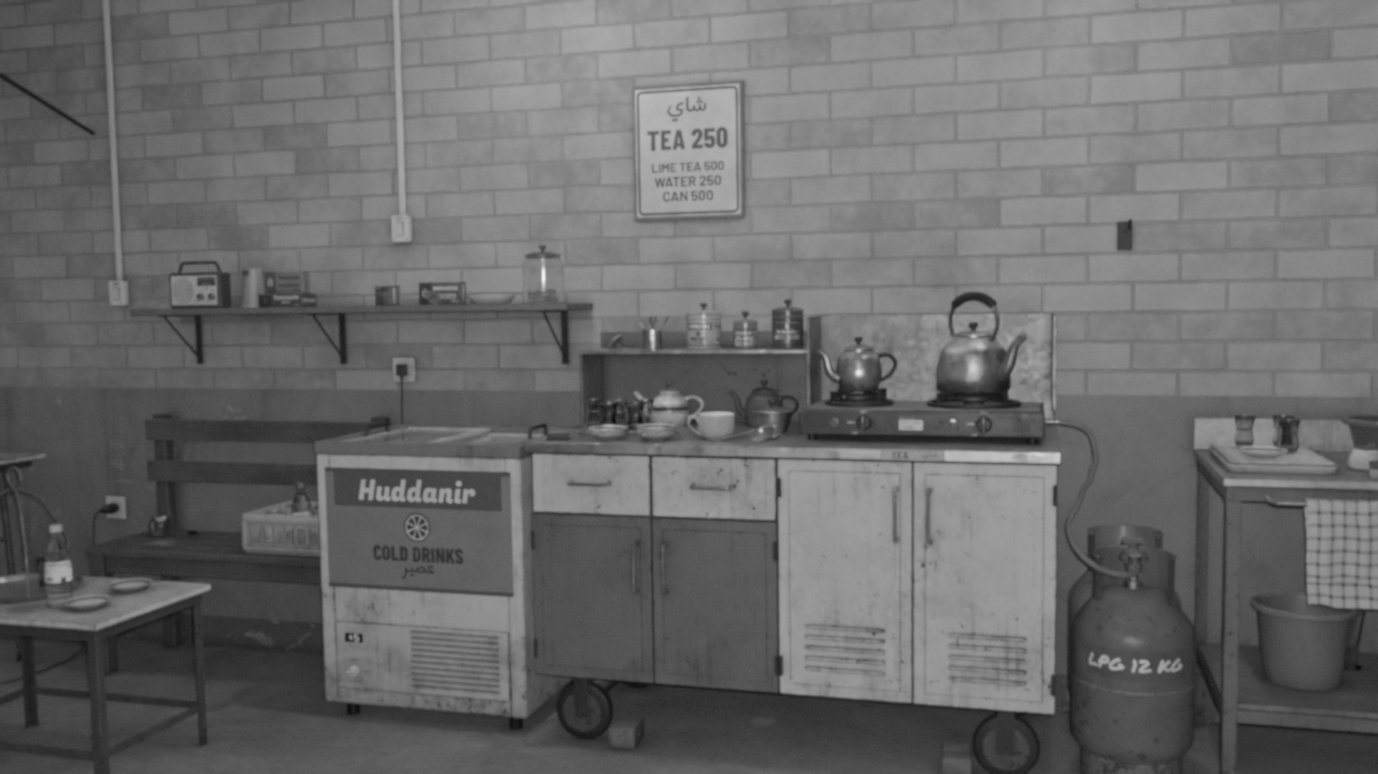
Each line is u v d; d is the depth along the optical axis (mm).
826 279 3702
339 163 4138
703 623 3220
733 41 3725
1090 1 3431
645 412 3539
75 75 4412
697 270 3813
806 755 3276
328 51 4117
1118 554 3162
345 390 4199
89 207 4439
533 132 3932
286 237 4218
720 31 3734
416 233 4077
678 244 3824
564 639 3337
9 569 4248
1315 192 3308
